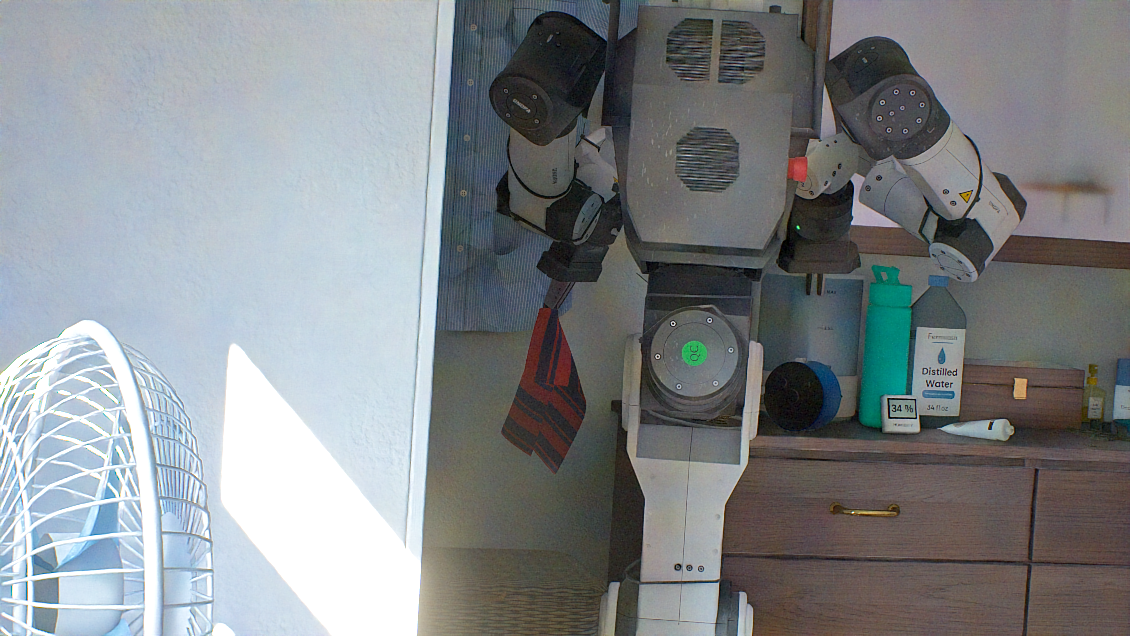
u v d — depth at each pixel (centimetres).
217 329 176.6
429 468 362.7
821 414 329.9
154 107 174.2
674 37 271.2
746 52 257.4
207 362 176.6
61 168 173.0
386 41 177.8
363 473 180.1
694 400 251.1
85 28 172.6
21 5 171.4
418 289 179.9
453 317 352.8
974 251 282.2
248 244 176.6
